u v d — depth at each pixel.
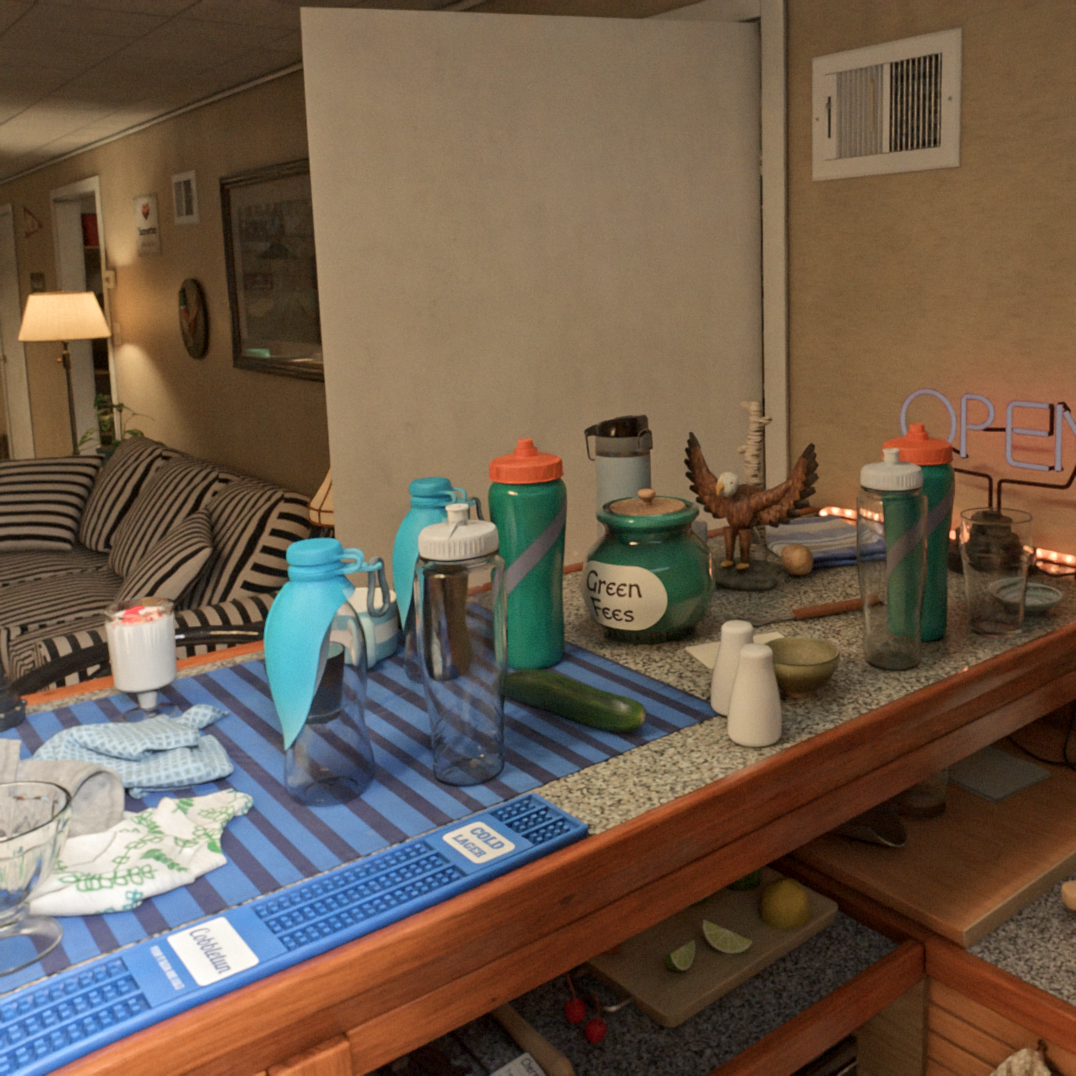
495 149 1.944
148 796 0.975
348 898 0.806
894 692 1.185
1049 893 1.281
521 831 0.895
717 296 2.078
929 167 1.783
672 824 0.932
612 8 2.352
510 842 0.874
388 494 1.974
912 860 1.324
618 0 2.334
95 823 0.901
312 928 0.762
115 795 0.934
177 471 3.836
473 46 1.913
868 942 1.216
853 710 1.139
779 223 2.031
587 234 2.002
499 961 0.826
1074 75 1.587
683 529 1.348
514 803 0.941
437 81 1.906
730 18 2.072
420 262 1.937
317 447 3.804
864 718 1.111
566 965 0.870
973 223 1.737
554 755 1.046
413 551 1.197
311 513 2.795
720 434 2.115
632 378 2.057
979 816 1.425
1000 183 1.694
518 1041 1.046
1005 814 1.429
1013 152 1.672
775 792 1.017
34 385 7.334
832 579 1.602
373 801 0.964
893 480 1.208
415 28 1.886
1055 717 1.700
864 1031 1.281
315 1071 0.719
